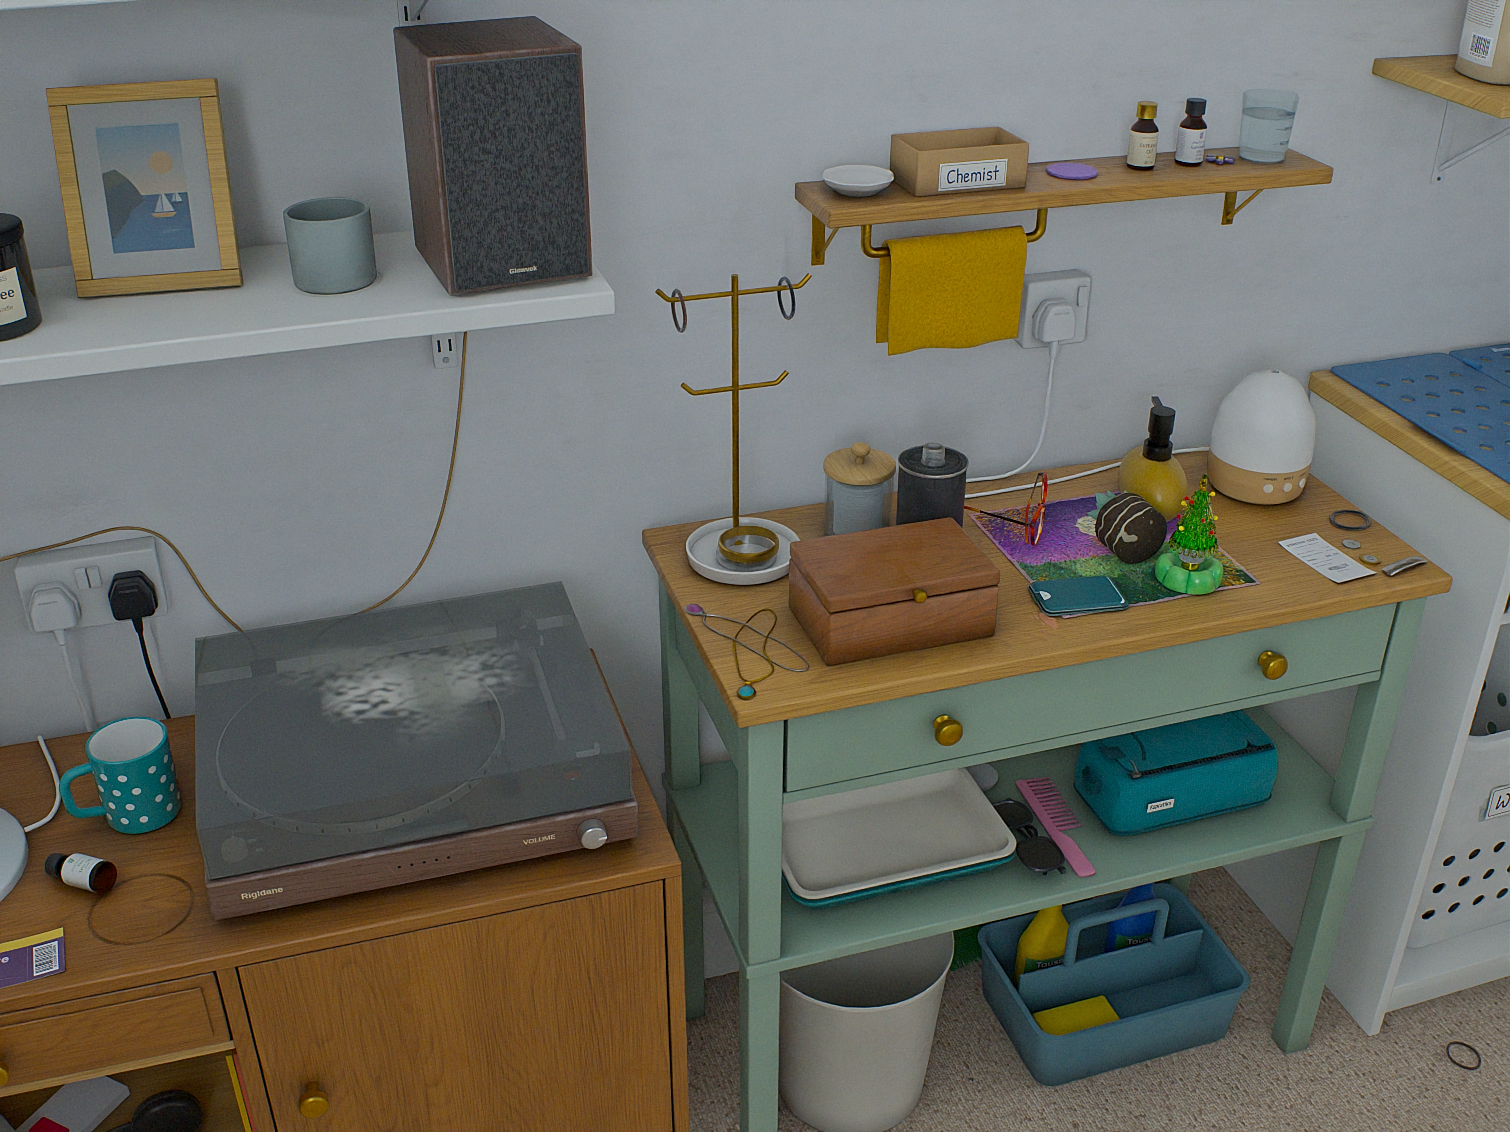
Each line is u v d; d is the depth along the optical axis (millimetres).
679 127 1640
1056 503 1876
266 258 1512
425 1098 1593
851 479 1727
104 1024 1416
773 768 1565
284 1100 1534
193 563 1704
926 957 2036
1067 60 1743
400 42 1399
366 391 1672
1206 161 1803
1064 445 2004
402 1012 1526
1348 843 1926
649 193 1665
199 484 1663
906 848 1842
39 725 1738
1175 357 1992
